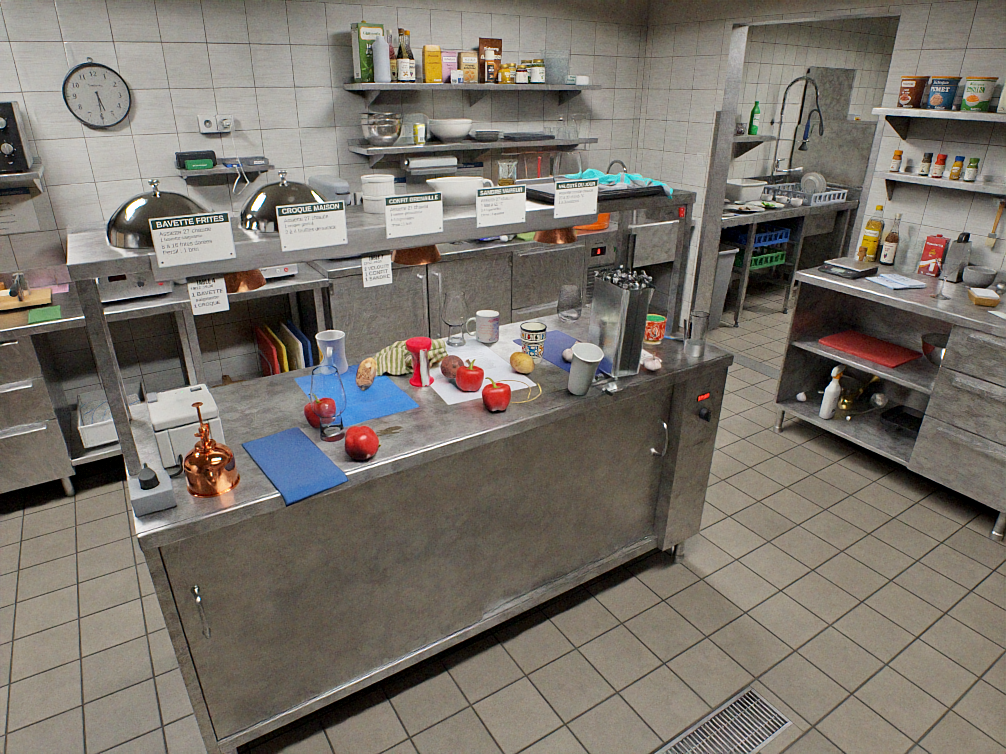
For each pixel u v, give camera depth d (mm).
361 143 3542
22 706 1867
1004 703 1886
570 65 4090
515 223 1718
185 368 3480
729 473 3072
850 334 3317
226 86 3091
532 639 2140
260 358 3484
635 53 4329
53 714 1846
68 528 2653
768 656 2070
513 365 1940
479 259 3514
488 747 1780
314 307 3154
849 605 2274
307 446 1551
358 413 1713
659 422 2127
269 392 1833
